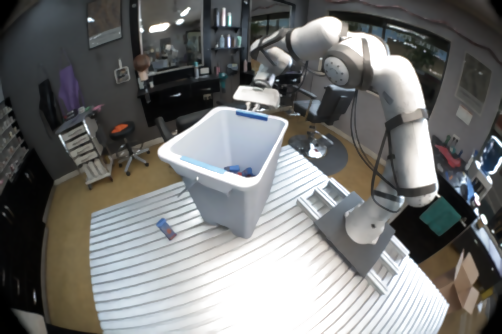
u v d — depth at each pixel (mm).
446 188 602
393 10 968
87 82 1121
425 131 229
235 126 604
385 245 466
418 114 212
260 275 450
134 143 1954
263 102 638
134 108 1706
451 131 970
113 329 194
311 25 309
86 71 1042
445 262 728
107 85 1322
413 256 864
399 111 242
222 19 1551
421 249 793
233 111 571
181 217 597
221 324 315
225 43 1867
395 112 252
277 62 578
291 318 336
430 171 228
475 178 618
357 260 439
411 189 258
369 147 2187
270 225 600
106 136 1632
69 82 926
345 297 375
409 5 731
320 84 2590
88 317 391
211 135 558
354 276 423
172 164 357
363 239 477
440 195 652
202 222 592
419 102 206
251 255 505
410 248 901
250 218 442
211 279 428
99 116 1442
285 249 524
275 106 630
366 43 235
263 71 647
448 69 744
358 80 263
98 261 369
